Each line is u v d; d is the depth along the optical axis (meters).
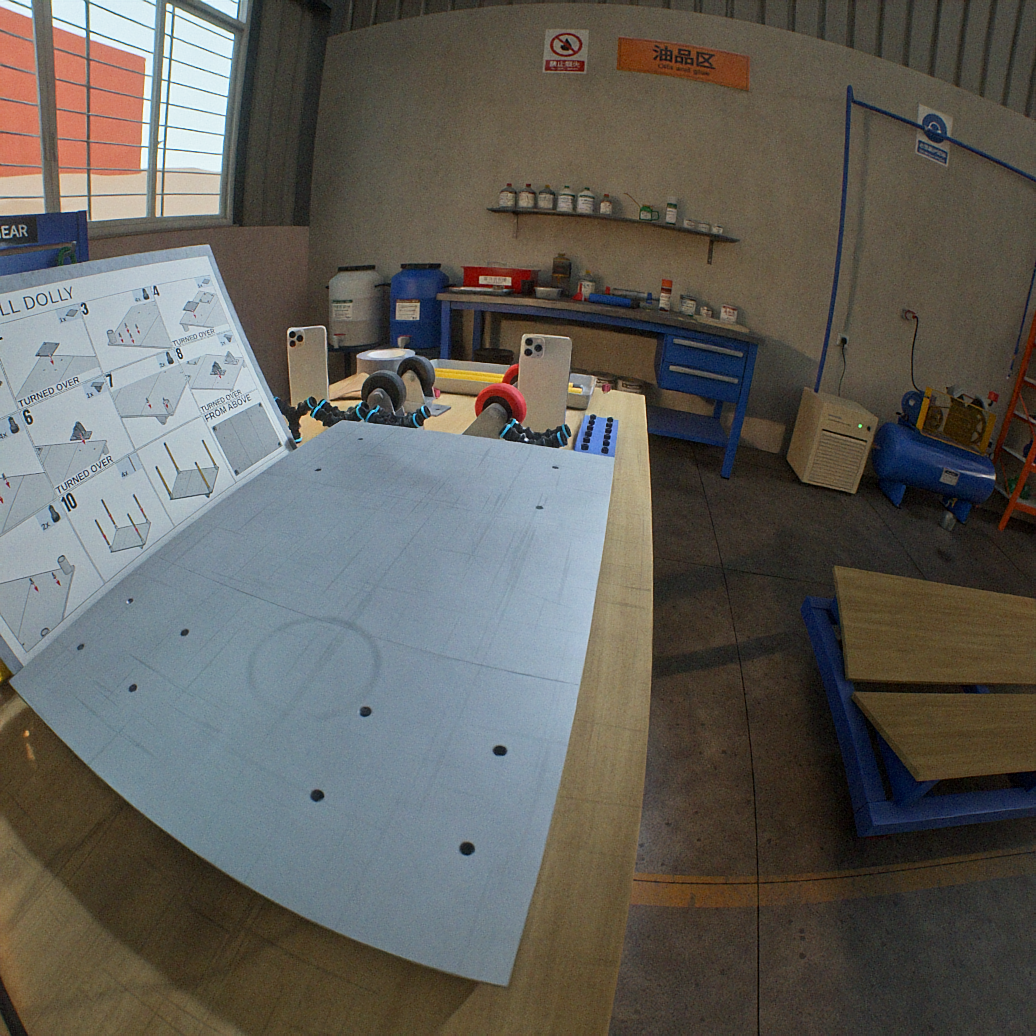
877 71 1.536
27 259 0.764
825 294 2.483
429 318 2.828
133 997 0.081
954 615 1.001
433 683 0.224
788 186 2.202
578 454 0.491
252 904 0.138
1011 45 1.144
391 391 0.625
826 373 2.734
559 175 2.565
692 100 2.075
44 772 0.152
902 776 0.631
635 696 0.287
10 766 0.144
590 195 2.456
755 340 2.172
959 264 1.987
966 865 0.580
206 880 0.141
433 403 0.785
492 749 0.193
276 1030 0.089
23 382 0.231
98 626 0.209
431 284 2.721
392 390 0.621
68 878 0.111
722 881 0.725
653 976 0.546
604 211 2.490
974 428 2.095
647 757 1.056
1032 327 1.903
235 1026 0.086
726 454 2.544
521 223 2.785
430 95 2.387
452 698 0.217
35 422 0.242
